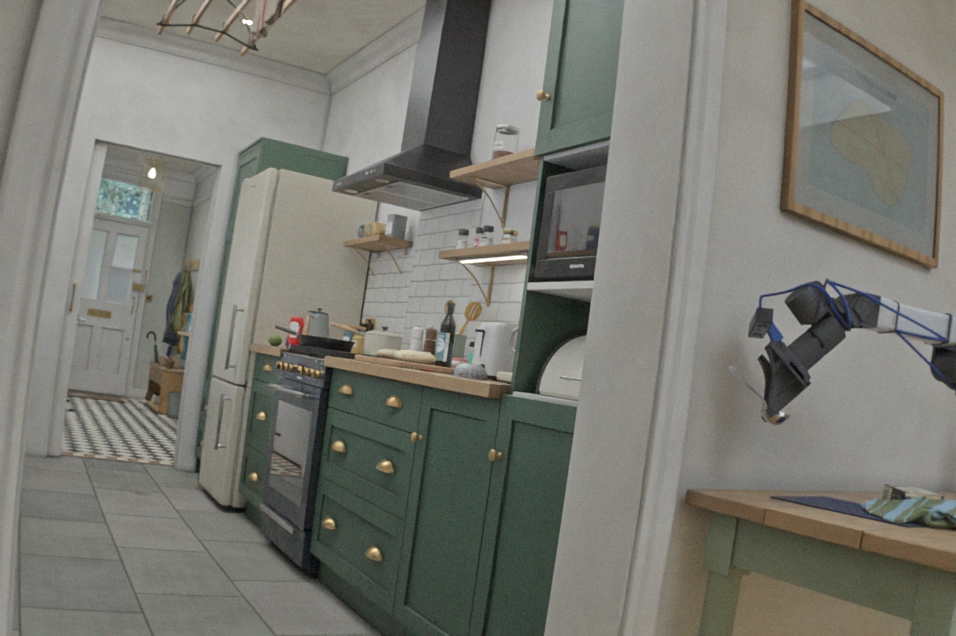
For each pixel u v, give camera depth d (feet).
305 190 14.408
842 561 3.833
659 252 4.731
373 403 9.422
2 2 2.881
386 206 14.840
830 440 5.494
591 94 6.686
